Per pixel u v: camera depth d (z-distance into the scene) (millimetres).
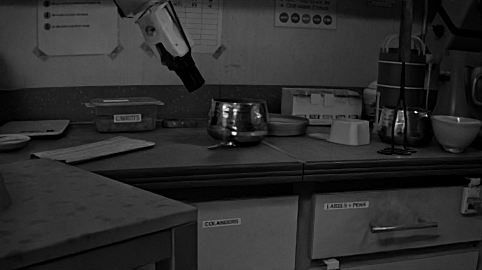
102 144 1143
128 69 1514
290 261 1164
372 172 1142
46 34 1404
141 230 591
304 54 1685
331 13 1675
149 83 1546
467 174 1234
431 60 1768
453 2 1460
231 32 1587
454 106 1525
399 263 1270
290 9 1626
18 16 1365
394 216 1227
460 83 1511
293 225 1143
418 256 1294
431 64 1779
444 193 1260
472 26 1464
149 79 1543
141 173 972
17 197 657
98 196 674
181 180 1002
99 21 1445
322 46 1698
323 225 1168
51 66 1435
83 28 1435
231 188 1092
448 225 1291
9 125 1319
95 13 1435
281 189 1131
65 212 607
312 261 1206
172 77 1565
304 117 1466
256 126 1182
